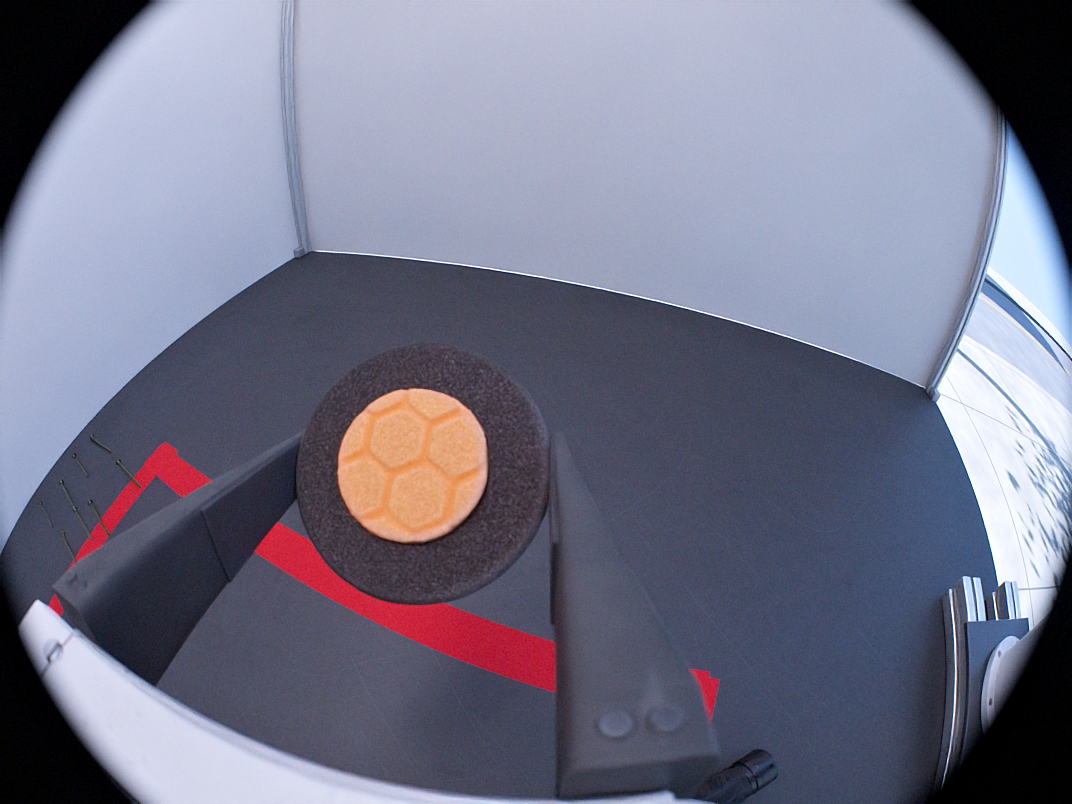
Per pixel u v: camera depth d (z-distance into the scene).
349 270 0.722
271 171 0.641
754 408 0.470
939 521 0.329
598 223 0.611
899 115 0.310
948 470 0.389
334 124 0.612
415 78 0.527
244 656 0.235
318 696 0.225
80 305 0.341
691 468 0.399
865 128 0.356
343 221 0.746
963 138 0.257
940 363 0.486
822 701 0.216
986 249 0.327
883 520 0.341
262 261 0.710
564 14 0.408
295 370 0.495
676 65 0.416
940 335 0.472
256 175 0.611
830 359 0.569
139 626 0.055
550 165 0.574
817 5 0.258
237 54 0.414
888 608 0.265
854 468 0.398
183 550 0.078
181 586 0.074
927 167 0.333
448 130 0.578
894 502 0.357
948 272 0.407
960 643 0.194
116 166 0.314
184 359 0.514
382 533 0.126
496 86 0.511
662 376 0.507
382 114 0.582
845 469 0.397
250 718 0.198
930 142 0.304
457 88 0.526
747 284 0.585
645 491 0.378
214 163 0.506
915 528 0.327
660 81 0.440
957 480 0.374
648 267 0.628
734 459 0.409
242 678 0.221
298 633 0.259
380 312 0.602
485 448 0.135
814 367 0.547
